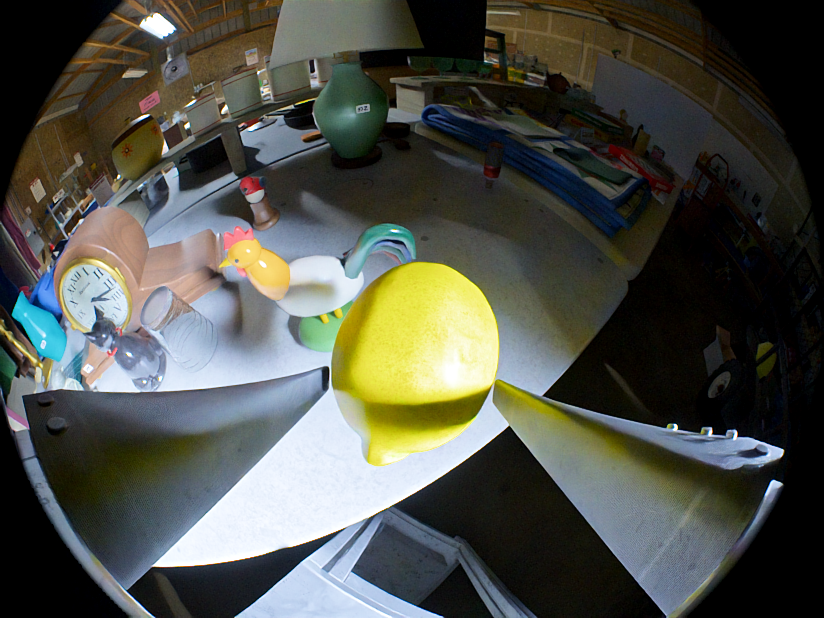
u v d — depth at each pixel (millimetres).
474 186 456
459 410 90
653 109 948
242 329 285
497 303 303
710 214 1114
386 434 89
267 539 150
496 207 417
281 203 440
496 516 681
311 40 216
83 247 116
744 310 616
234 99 421
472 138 590
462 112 621
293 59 238
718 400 541
